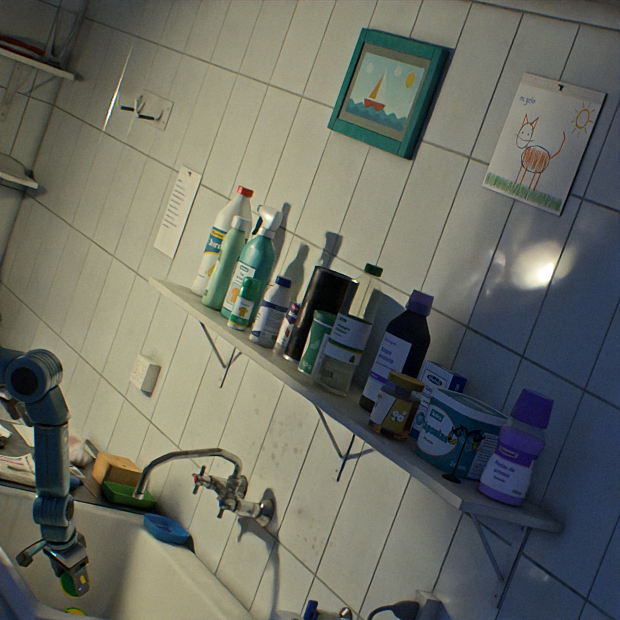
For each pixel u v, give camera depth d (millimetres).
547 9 3110
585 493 2714
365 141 3556
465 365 3085
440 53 3380
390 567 3137
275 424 3640
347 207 3597
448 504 3027
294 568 3430
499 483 2702
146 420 4208
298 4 4032
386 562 3152
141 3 4921
